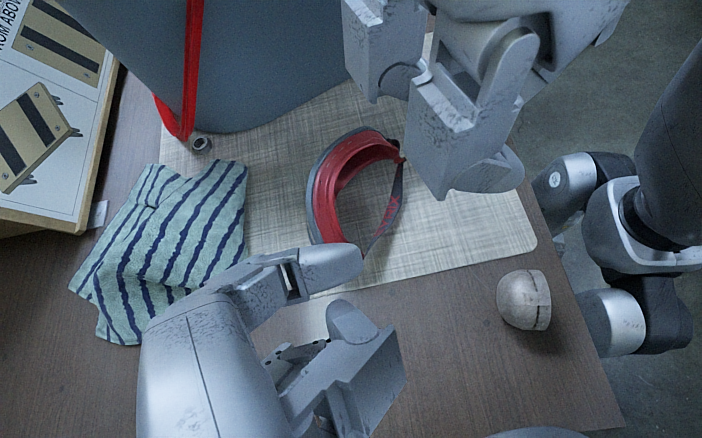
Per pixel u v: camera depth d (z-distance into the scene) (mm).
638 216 438
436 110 104
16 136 459
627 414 999
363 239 413
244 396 99
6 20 498
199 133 523
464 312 365
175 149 519
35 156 468
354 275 185
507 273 373
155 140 536
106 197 507
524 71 88
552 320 348
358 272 186
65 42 554
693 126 312
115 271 380
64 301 450
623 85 1416
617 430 988
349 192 441
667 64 1420
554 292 358
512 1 73
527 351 341
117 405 387
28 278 474
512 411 324
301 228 432
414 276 386
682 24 1483
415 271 388
